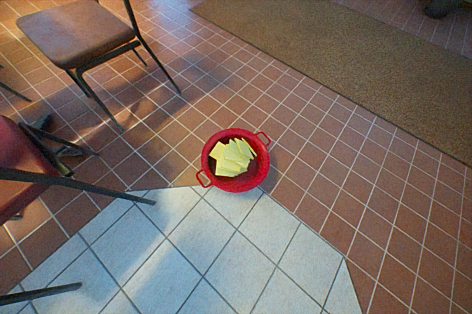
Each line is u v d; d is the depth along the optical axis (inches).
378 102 48.34
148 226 30.14
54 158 18.47
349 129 43.50
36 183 15.58
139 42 28.84
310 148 40.04
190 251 28.88
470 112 49.24
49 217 29.66
